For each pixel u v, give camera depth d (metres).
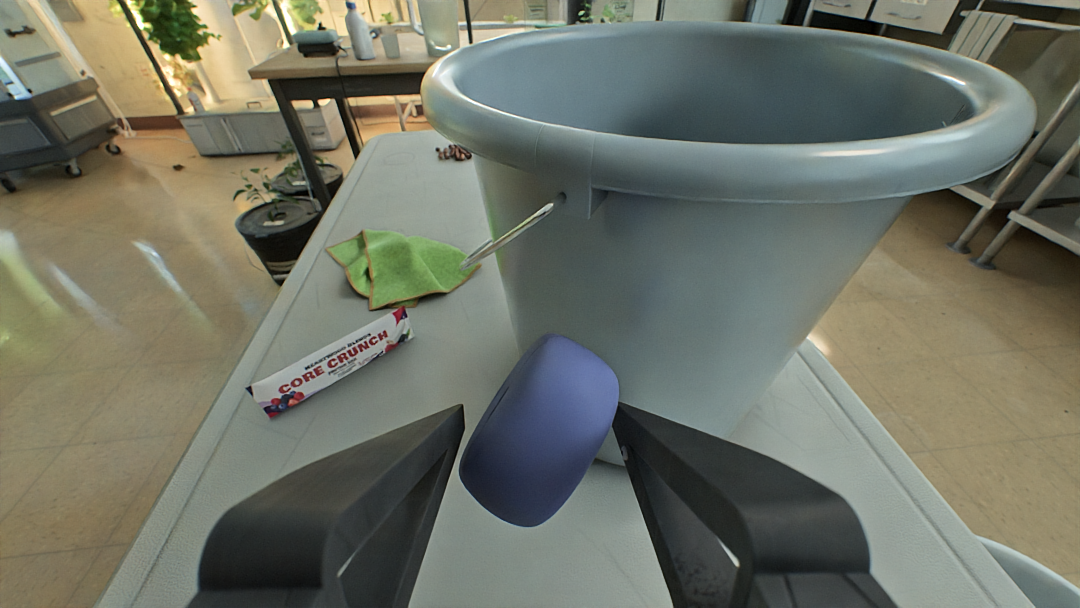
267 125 2.763
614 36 0.319
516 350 0.431
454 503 0.313
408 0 1.271
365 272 0.533
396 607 0.090
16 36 2.305
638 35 0.320
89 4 2.811
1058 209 1.611
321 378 0.384
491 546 0.290
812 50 0.279
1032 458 1.102
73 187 2.535
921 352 1.389
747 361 0.220
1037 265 1.738
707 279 0.172
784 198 0.123
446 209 0.666
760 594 0.062
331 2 2.905
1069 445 1.127
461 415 0.138
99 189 2.505
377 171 0.786
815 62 0.279
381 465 0.087
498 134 0.147
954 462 1.098
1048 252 1.807
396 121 3.374
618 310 0.198
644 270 0.175
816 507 0.068
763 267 0.167
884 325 1.489
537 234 0.194
